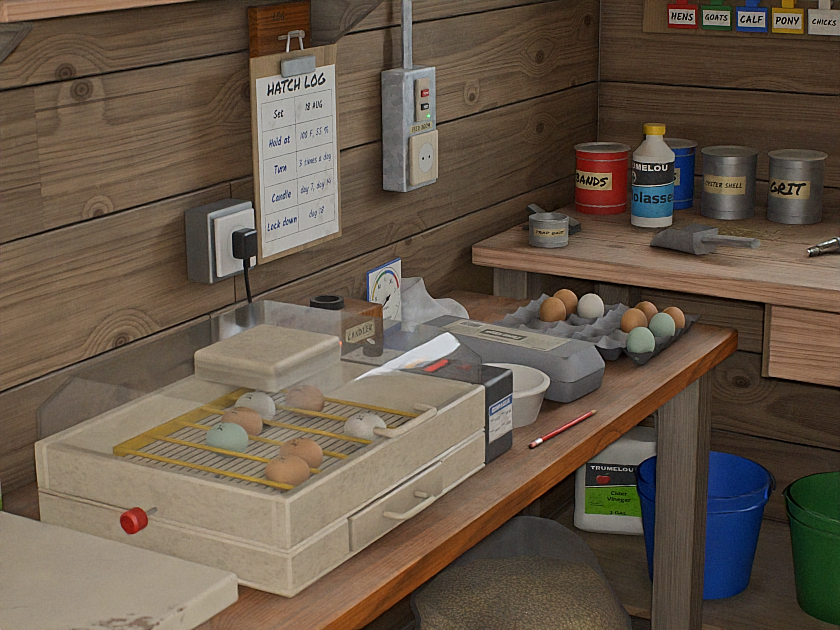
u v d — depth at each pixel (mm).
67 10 1667
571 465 2103
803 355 2629
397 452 1826
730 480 3129
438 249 2836
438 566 1811
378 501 1798
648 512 3006
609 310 2635
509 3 2948
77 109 1988
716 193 3080
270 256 2305
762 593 3018
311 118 2348
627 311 2534
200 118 2203
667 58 3249
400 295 2590
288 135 2303
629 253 2818
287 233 2333
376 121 2602
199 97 2195
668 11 3187
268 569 1674
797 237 2928
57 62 1946
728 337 2594
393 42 2615
